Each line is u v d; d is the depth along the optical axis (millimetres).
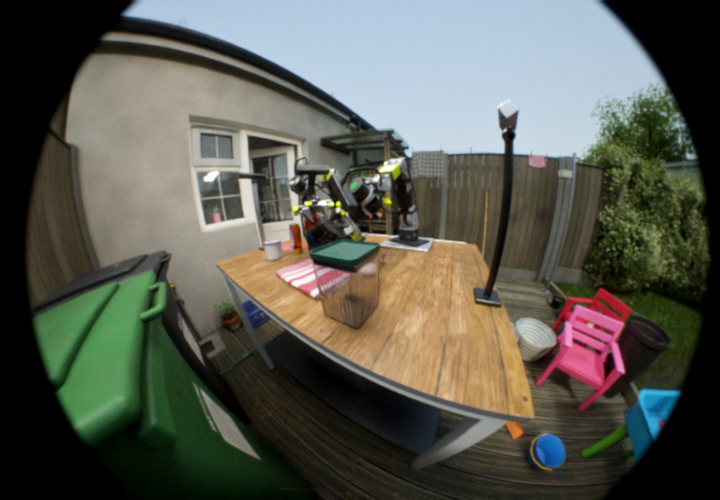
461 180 1971
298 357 811
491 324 238
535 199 1515
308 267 526
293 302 345
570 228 1338
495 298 291
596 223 1091
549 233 1508
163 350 173
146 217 636
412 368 185
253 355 992
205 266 1097
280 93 1338
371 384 663
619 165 687
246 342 1106
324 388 639
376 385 656
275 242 617
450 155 1944
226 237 1250
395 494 288
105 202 352
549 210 1444
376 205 467
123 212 480
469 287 367
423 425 453
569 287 1408
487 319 252
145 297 142
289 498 162
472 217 2048
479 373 159
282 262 605
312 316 299
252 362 933
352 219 500
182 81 531
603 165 867
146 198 613
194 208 958
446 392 146
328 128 2139
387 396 598
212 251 1145
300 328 265
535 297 1418
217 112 890
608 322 390
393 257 610
